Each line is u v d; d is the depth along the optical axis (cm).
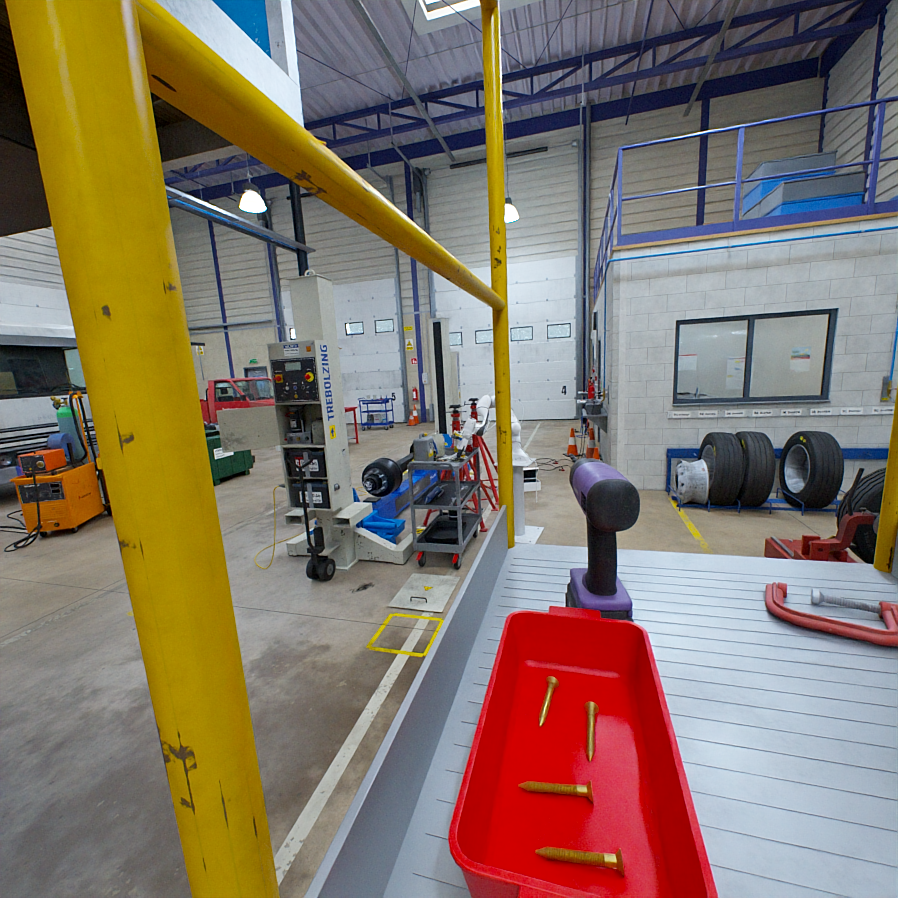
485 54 75.7
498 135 77.6
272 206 1409.2
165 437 14.1
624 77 915.3
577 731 45.2
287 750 198.5
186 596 14.9
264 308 1488.8
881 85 803.1
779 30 904.8
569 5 790.5
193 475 14.9
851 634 56.9
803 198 489.1
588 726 44.7
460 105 1015.7
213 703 15.9
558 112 1135.6
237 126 18.1
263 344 1517.1
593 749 42.3
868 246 450.7
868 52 833.9
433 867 33.8
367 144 1135.8
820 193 484.6
